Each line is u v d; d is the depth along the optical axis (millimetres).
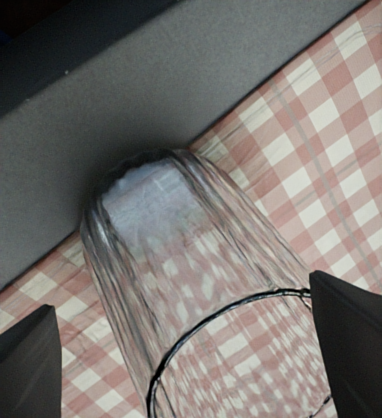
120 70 245
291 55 270
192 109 267
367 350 117
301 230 328
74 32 254
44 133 248
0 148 245
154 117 262
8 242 269
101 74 244
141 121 261
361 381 123
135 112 258
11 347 126
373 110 301
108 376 335
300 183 310
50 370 146
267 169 297
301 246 335
